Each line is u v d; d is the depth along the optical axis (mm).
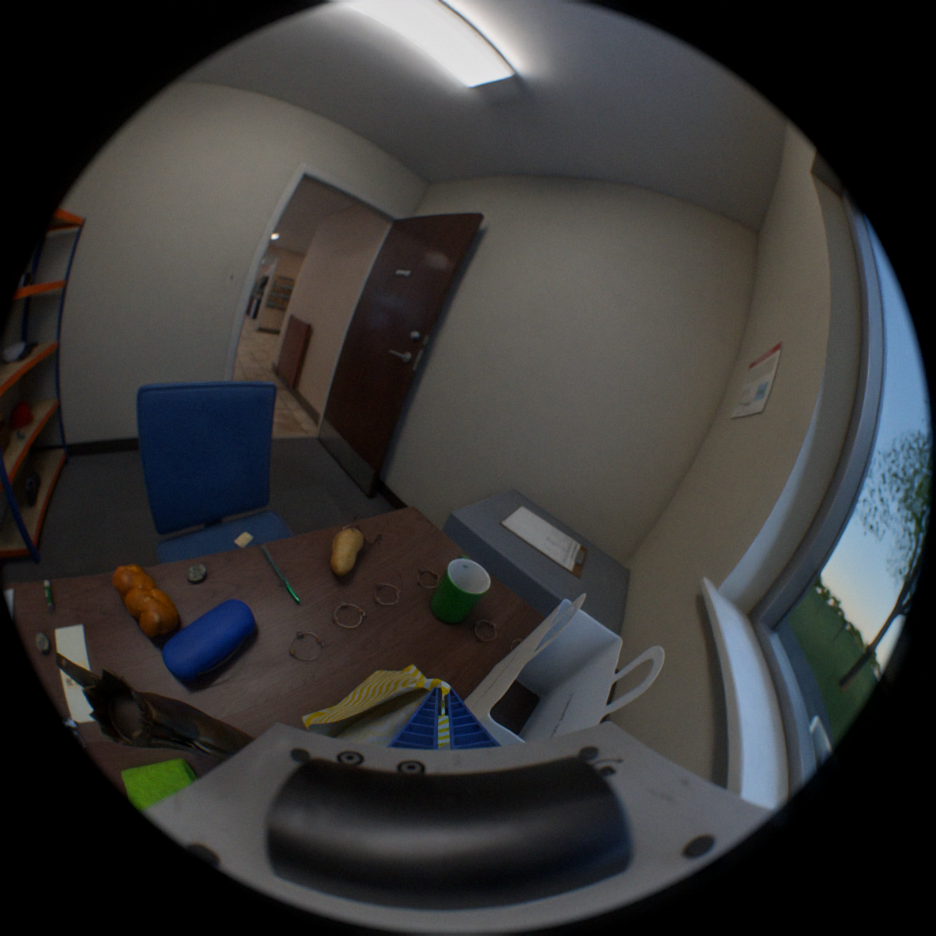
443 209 1500
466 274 1448
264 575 349
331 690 247
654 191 715
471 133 820
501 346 1368
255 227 970
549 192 1059
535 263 1197
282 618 305
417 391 1731
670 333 878
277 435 2065
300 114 525
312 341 2638
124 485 762
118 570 144
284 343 3098
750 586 254
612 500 1105
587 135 566
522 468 1357
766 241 355
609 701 339
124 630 114
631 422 1034
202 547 526
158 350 900
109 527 541
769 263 363
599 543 1145
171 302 826
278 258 5183
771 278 362
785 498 222
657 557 712
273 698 197
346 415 1990
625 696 158
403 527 627
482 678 348
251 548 377
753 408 438
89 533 413
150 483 399
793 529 206
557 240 1104
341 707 201
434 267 1411
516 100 474
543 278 1186
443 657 365
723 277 654
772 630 186
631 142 474
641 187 747
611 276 987
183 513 510
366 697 211
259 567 356
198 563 287
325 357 2446
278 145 638
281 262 5331
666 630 374
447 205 1477
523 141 787
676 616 375
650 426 986
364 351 1824
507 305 1322
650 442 991
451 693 137
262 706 179
